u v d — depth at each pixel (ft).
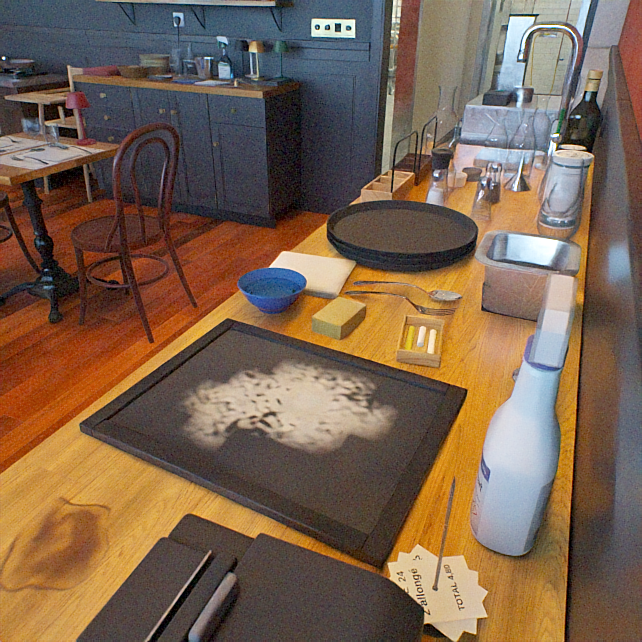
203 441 2.130
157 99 12.021
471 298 3.263
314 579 1.165
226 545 1.293
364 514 1.834
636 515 0.760
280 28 11.860
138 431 2.178
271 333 2.803
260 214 12.272
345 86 11.878
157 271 10.483
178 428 2.194
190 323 8.791
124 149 6.853
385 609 1.108
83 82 12.615
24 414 6.826
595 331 2.428
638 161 2.138
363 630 1.065
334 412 2.285
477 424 2.279
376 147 12.206
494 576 1.678
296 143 12.642
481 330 2.941
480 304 3.198
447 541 1.782
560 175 4.115
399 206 4.374
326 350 2.670
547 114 6.540
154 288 9.857
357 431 2.188
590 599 1.352
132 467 2.050
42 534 1.792
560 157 4.066
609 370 1.818
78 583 1.647
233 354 2.661
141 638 1.095
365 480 1.964
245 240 11.916
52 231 12.220
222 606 1.085
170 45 13.104
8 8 14.588
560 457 2.120
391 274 3.545
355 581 1.156
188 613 1.104
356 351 2.749
